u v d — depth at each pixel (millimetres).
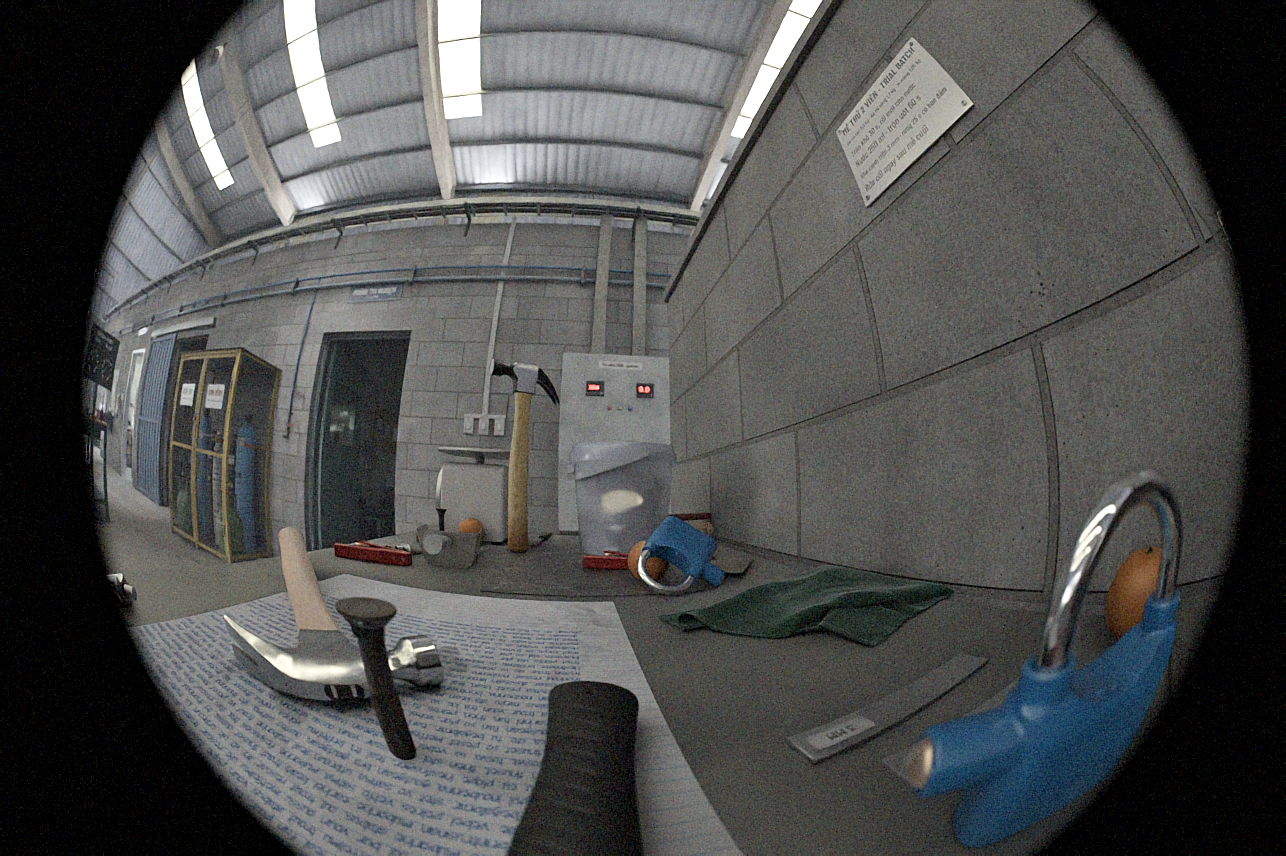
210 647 51
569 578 449
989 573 229
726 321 884
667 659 217
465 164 7359
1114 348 127
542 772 75
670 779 93
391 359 4842
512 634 240
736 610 298
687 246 1170
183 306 1782
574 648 228
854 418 448
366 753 64
